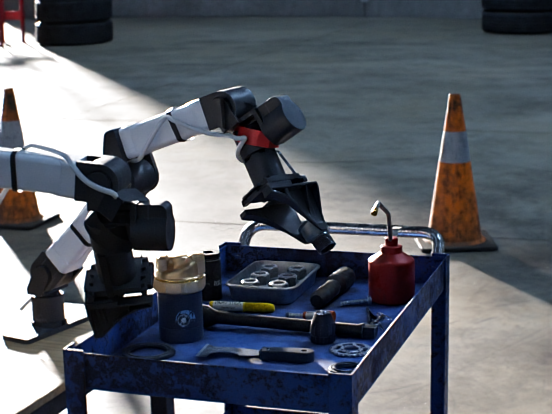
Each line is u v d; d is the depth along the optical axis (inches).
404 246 248.15
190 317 89.24
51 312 98.11
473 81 488.71
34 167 74.96
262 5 825.52
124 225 74.62
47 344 95.64
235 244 107.03
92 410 167.93
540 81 486.28
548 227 260.22
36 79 526.84
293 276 100.50
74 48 652.28
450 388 173.09
